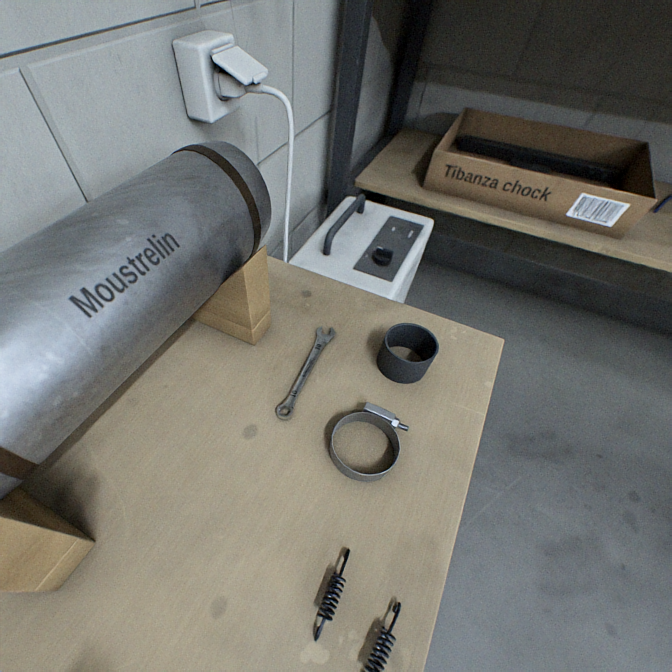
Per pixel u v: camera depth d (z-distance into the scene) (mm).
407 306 408
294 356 361
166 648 220
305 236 930
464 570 783
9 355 177
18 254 197
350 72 665
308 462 294
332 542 258
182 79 397
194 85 395
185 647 221
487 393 338
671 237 772
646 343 1196
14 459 188
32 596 235
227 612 232
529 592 760
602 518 854
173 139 427
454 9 887
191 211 254
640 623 731
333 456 288
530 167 929
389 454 300
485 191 817
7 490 200
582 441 975
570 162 906
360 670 216
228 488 280
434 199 849
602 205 733
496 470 921
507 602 749
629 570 789
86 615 230
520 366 1127
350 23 611
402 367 322
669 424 1012
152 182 248
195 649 220
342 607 235
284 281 430
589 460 942
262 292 330
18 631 224
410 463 295
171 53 378
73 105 315
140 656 218
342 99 705
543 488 895
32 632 224
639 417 1024
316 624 229
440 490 282
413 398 333
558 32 834
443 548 257
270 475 287
